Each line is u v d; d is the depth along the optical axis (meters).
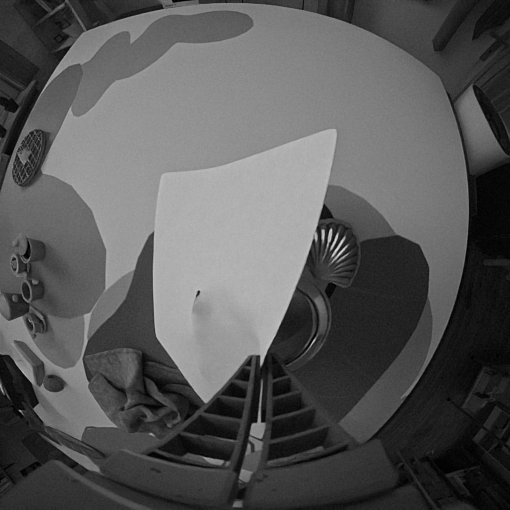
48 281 0.366
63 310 0.341
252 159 0.114
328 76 0.266
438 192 0.171
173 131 0.331
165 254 0.206
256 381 0.051
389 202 0.211
